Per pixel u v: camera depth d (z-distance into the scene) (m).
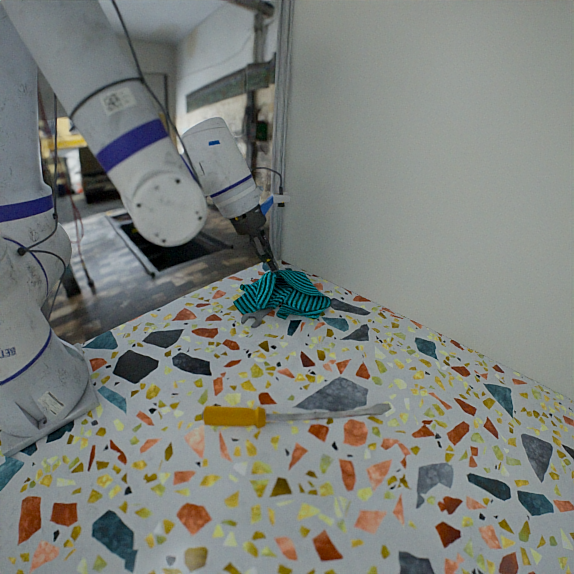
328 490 0.253
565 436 0.259
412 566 0.162
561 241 0.283
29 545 0.128
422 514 0.214
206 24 2.832
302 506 0.235
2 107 0.174
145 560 0.158
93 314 1.632
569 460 0.222
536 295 0.344
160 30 2.930
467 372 0.422
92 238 3.116
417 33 0.296
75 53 0.133
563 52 0.165
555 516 0.163
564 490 0.187
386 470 0.272
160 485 0.238
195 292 0.636
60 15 0.105
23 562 0.111
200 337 0.491
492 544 0.162
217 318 0.549
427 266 0.498
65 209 5.194
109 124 0.188
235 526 0.209
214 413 0.310
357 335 0.523
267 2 1.881
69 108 0.168
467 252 0.423
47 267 0.309
